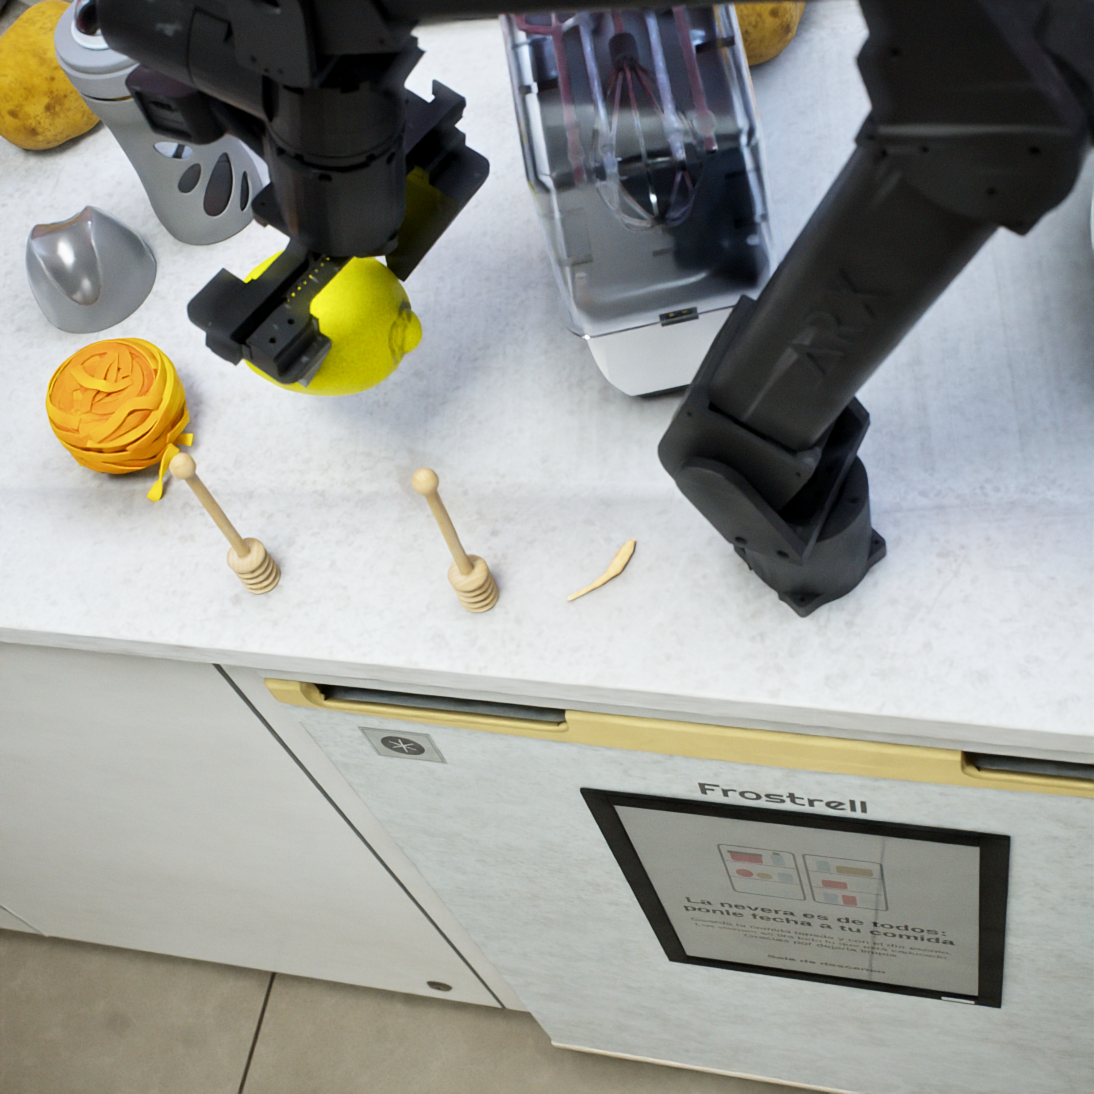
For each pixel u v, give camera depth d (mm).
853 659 753
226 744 1019
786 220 895
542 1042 1581
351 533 849
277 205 692
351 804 1072
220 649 831
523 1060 1576
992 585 757
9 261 1007
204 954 1566
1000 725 723
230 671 910
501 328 898
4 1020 1711
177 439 893
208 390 919
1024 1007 1119
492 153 968
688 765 860
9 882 1471
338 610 826
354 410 890
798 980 1176
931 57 426
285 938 1440
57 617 861
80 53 864
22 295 990
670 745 837
